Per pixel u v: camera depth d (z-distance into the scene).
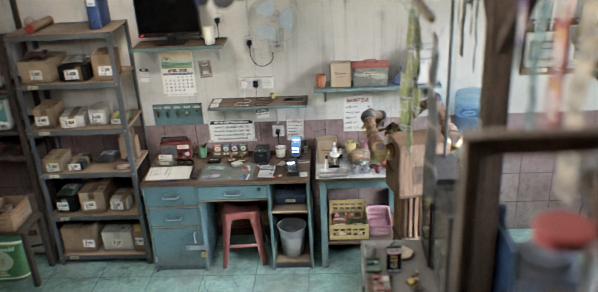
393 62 4.352
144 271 4.618
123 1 4.264
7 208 4.472
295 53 4.360
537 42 1.348
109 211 4.601
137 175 4.427
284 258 4.538
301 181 4.197
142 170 4.822
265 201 4.866
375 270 2.908
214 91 4.512
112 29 4.019
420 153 3.573
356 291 4.246
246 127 4.618
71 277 4.600
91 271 4.658
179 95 4.535
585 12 1.095
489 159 2.077
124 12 4.297
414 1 2.279
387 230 4.440
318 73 4.414
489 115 2.011
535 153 0.992
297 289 4.306
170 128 4.656
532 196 4.747
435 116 2.131
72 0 4.279
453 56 4.312
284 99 4.393
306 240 4.750
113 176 4.406
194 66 4.438
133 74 4.482
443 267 2.681
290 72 4.421
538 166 4.637
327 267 4.524
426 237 3.140
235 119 4.598
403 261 2.990
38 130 4.291
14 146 4.594
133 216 4.541
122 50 4.415
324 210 4.321
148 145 4.711
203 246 4.472
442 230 2.819
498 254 2.246
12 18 4.356
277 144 4.669
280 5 4.222
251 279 4.446
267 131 4.627
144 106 4.590
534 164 4.631
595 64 1.674
